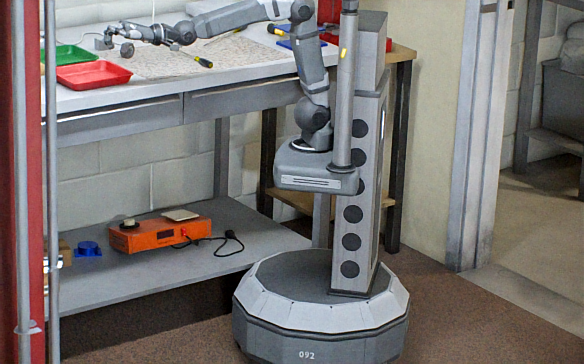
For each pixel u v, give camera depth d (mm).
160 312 5277
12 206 2467
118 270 5099
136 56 4923
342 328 4757
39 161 2467
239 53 5001
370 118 4636
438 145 5659
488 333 5223
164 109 4739
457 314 5353
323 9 5626
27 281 2363
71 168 5414
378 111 4628
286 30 5075
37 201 2484
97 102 4550
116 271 5091
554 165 6823
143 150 5574
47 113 2482
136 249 5174
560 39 6724
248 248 5312
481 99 5475
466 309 5394
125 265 5139
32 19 2376
